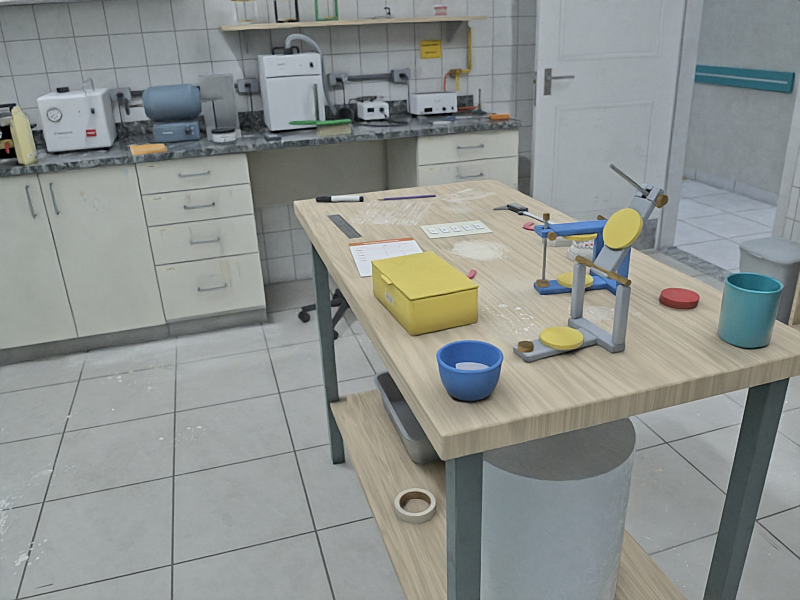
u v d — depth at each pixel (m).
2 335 2.745
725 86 5.021
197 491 2.024
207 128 3.081
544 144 3.454
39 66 2.910
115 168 2.643
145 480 2.080
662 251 3.897
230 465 2.141
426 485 1.655
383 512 1.569
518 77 3.630
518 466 1.091
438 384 0.886
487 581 1.208
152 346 2.968
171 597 1.641
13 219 2.593
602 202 3.683
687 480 1.984
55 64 2.927
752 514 1.084
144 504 1.974
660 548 1.734
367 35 3.302
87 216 2.677
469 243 1.433
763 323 0.923
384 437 1.854
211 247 2.884
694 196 5.030
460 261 1.329
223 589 1.661
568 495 1.063
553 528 1.092
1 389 2.648
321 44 3.251
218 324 3.098
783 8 4.397
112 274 2.795
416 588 1.352
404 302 1.020
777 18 4.458
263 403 2.489
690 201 4.901
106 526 1.887
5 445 2.279
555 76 3.268
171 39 3.037
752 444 1.027
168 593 1.653
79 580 1.698
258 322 3.156
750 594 1.577
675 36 3.424
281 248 3.579
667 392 0.868
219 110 3.068
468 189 1.883
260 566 1.731
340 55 3.298
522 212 1.615
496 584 1.191
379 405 2.010
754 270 2.788
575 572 1.136
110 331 2.882
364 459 1.764
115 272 2.796
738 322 0.935
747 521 1.087
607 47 3.345
